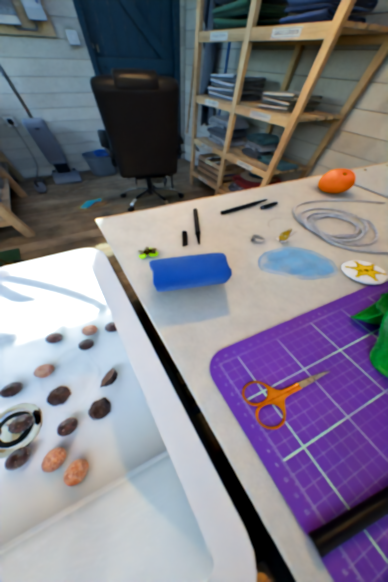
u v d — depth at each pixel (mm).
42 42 1521
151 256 268
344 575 104
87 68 1730
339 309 216
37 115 1864
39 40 1508
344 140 1186
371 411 154
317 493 124
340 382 167
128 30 1662
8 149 1997
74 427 303
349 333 197
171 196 2095
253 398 157
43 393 349
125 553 157
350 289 239
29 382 360
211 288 234
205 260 196
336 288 239
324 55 796
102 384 341
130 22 1629
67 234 1612
